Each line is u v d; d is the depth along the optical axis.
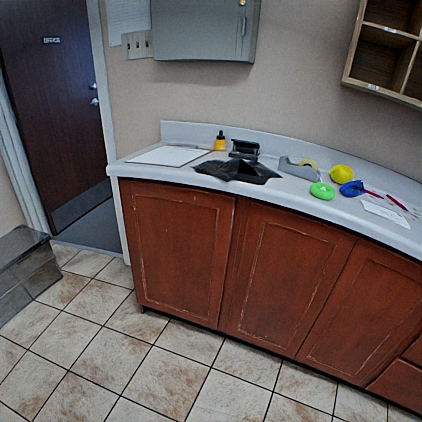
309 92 0.628
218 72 0.681
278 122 0.768
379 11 0.315
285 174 0.758
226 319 1.257
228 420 1.203
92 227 2.127
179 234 0.965
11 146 1.302
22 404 1.230
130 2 0.505
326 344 1.070
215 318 1.255
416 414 1.188
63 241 2.019
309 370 1.347
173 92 0.801
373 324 0.873
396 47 0.363
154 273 1.196
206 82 0.729
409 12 0.276
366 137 0.663
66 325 1.504
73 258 1.872
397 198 0.755
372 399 1.251
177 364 1.361
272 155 0.869
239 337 1.287
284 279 0.925
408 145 0.603
